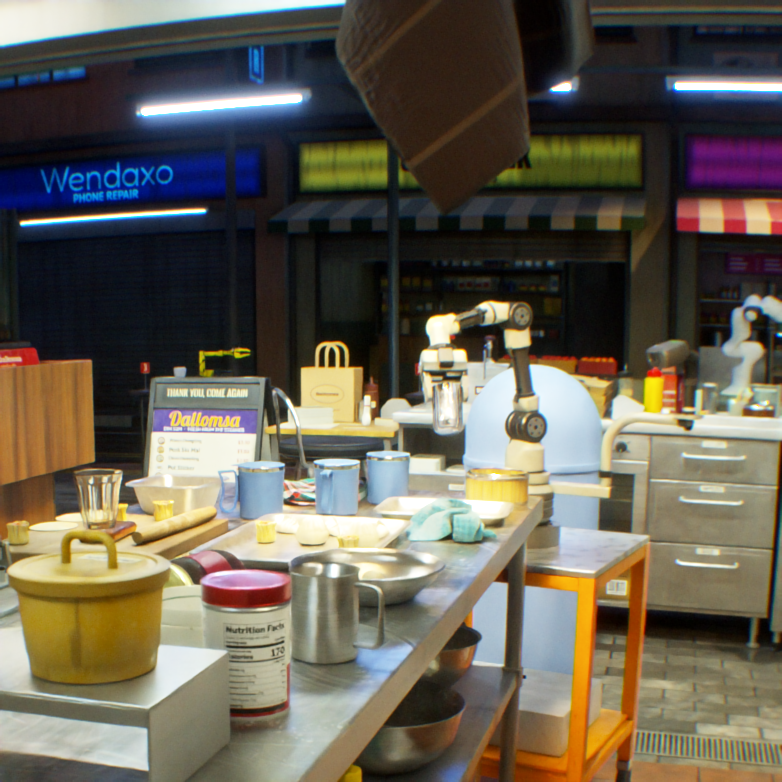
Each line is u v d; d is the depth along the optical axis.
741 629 4.520
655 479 4.195
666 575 4.251
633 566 2.808
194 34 2.930
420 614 1.470
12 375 2.745
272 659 1.079
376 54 0.961
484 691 2.373
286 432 4.819
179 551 1.848
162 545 1.814
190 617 1.194
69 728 1.071
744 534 4.112
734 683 3.835
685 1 2.460
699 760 3.159
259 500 2.155
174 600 1.291
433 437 4.973
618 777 2.928
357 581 1.252
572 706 2.485
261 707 1.084
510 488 2.318
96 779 0.950
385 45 0.955
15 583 0.915
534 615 3.754
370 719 1.152
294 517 2.091
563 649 3.795
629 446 4.191
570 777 2.522
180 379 5.297
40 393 2.874
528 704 2.682
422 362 2.460
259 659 1.073
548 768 2.564
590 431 3.657
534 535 2.634
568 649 3.803
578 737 2.492
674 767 3.111
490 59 0.943
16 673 0.952
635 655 2.853
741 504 4.054
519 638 2.482
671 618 4.702
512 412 2.666
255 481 2.147
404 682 1.285
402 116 0.964
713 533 4.152
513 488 2.320
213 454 5.247
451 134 0.958
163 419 5.333
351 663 1.265
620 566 2.586
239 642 1.067
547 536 2.644
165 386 5.334
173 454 5.314
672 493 4.173
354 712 1.107
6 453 2.753
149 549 1.783
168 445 5.323
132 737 1.047
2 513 2.996
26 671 0.958
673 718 3.505
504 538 1.975
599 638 4.420
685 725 3.439
